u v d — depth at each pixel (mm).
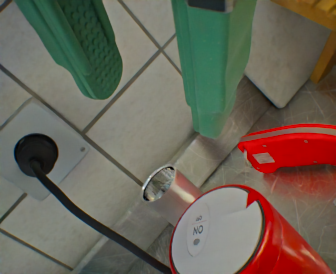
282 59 396
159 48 383
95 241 408
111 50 147
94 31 130
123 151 394
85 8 121
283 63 396
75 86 351
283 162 317
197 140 393
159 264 242
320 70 356
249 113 417
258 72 390
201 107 110
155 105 397
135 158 404
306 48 402
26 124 293
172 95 404
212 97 102
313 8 271
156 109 399
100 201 397
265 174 349
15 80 326
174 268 184
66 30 112
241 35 91
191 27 79
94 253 373
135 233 389
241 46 99
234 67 99
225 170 403
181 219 210
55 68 337
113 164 393
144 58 376
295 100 401
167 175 319
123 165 399
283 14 394
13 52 317
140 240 394
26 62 324
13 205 356
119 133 386
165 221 403
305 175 310
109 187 398
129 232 385
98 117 372
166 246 381
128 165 402
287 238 169
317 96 377
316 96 378
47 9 104
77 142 317
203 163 406
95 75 142
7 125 287
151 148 410
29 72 328
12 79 324
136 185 413
